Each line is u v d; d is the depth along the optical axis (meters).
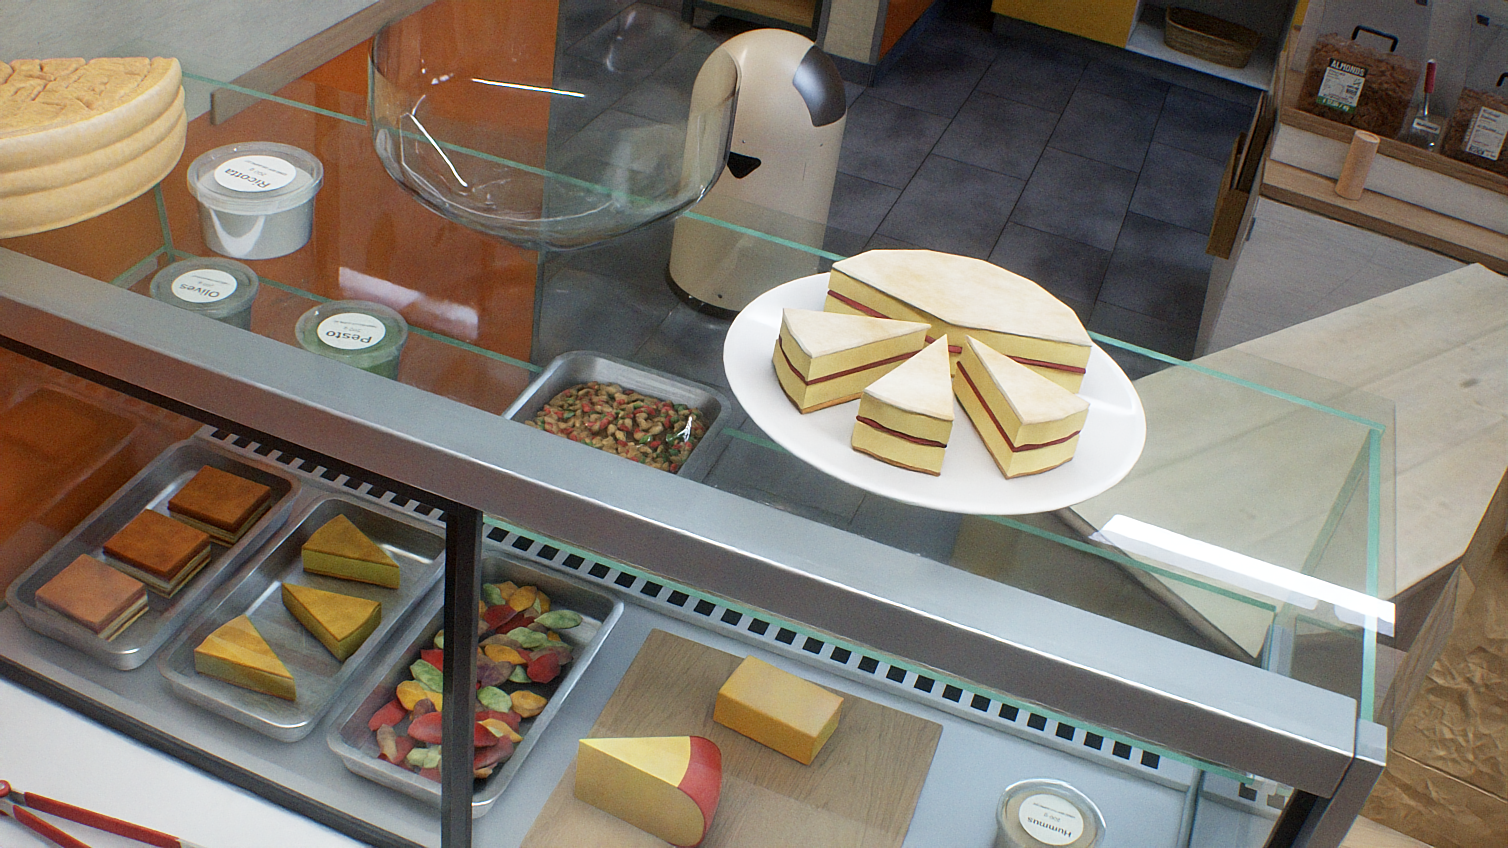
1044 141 4.707
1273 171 2.969
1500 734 1.154
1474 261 2.841
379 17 1.854
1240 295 3.055
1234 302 3.067
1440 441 1.966
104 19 1.372
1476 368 2.154
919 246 4.001
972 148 4.576
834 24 4.787
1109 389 1.095
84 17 1.343
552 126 2.509
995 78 5.091
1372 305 2.265
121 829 1.190
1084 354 1.054
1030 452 0.977
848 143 4.471
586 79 4.596
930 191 4.284
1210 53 5.256
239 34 1.594
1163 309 3.919
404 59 1.965
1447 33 3.043
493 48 2.207
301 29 1.708
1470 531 1.802
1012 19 5.421
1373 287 2.944
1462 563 1.245
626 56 4.788
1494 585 1.101
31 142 1.062
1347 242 2.917
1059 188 4.434
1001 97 4.956
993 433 0.997
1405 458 1.918
